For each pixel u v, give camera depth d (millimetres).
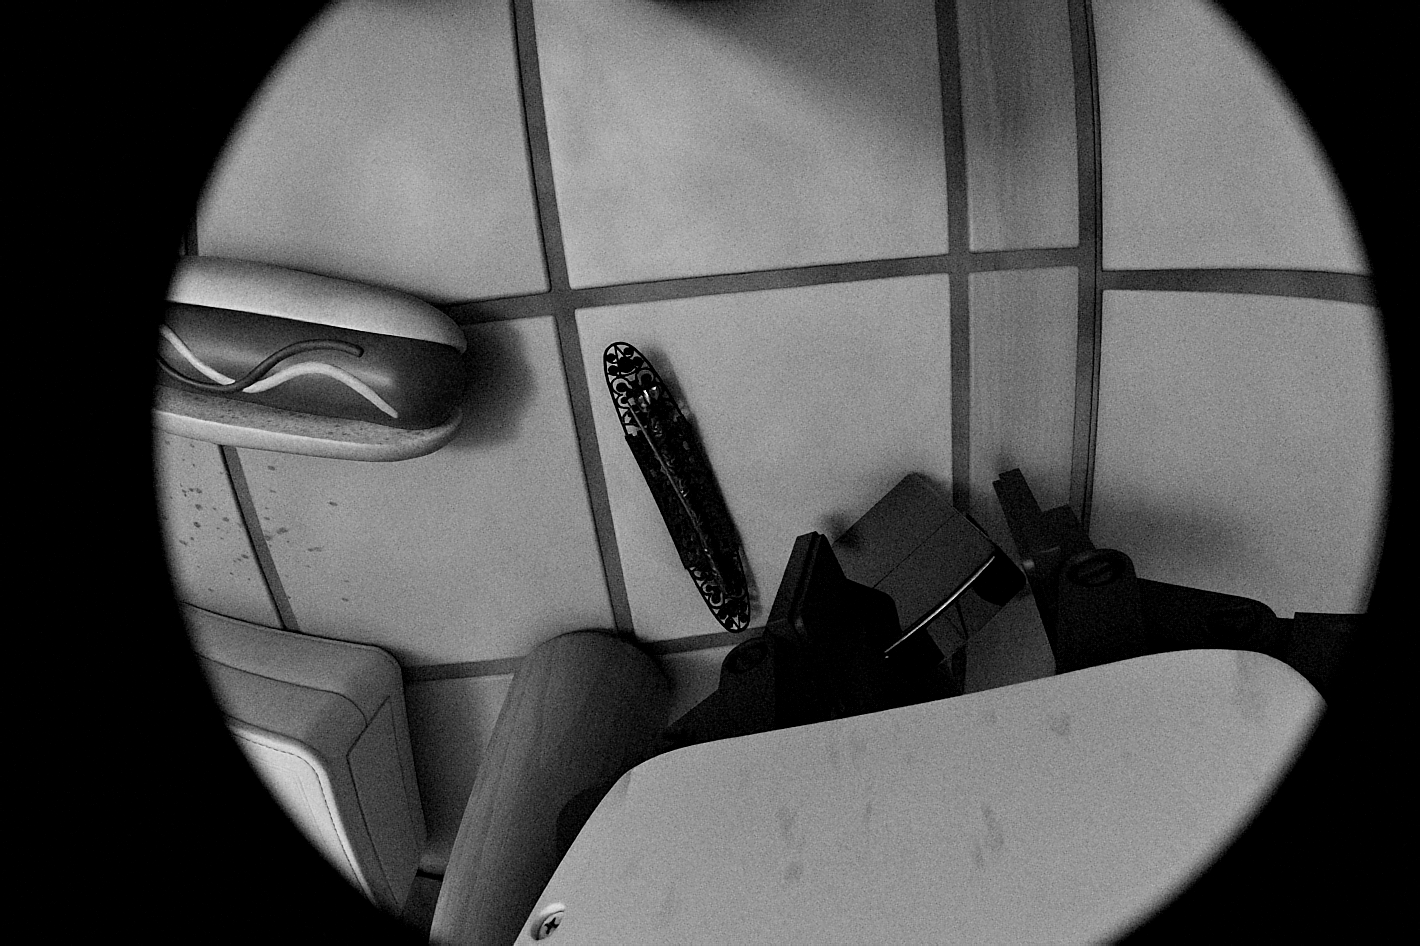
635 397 143
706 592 170
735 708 95
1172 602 79
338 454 118
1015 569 117
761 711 91
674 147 137
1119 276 149
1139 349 143
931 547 132
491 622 164
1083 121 148
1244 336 109
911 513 149
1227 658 53
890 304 154
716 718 95
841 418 161
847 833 53
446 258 136
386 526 152
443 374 120
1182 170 118
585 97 131
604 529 162
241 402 119
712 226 143
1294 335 96
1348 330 83
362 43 119
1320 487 94
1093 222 156
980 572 115
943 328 157
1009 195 150
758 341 152
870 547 152
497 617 164
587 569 163
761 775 68
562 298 144
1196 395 125
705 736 99
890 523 153
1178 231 123
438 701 169
